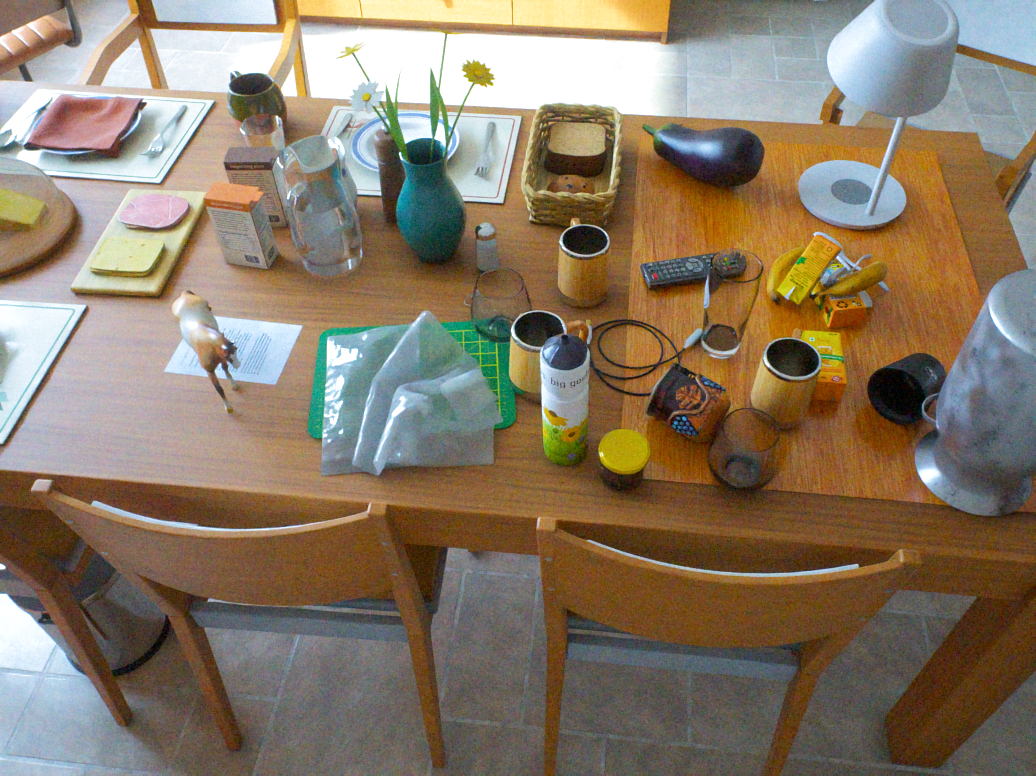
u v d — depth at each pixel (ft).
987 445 3.545
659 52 11.360
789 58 11.235
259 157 4.893
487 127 5.816
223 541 3.486
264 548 3.542
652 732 5.742
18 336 4.614
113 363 4.506
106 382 4.422
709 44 11.475
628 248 5.053
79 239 5.147
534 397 4.282
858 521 3.858
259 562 3.661
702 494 3.956
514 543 4.183
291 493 3.979
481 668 6.032
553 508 3.915
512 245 5.079
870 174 5.388
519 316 4.175
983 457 3.598
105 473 4.059
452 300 4.786
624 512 3.898
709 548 3.936
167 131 5.834
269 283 4.887
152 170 5.553
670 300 4.765
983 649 4.416
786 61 11.182
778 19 11.891
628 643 4.601
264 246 4.871
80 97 5.950
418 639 4.660
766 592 3.372
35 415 4.287
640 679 5.972
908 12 4.395
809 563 4.030
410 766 5.616
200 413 4.286
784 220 5.197
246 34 11.752
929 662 5.094
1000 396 3.373
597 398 4.326
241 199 4.649
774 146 5.685
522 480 4.014
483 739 5.722
